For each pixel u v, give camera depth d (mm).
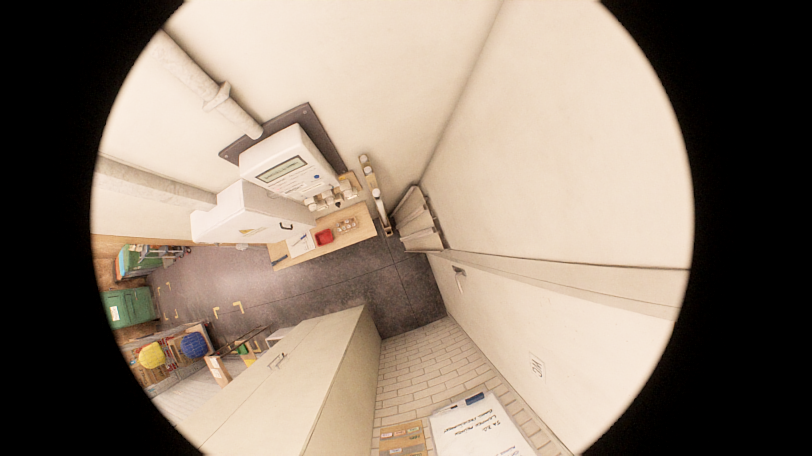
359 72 255
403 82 313
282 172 350
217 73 128
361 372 965
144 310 1334
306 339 1230
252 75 167
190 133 178
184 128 161
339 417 498
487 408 558
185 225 403
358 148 522
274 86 208
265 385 603
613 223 144
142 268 1388
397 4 140
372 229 1112
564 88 147
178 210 319
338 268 1967
